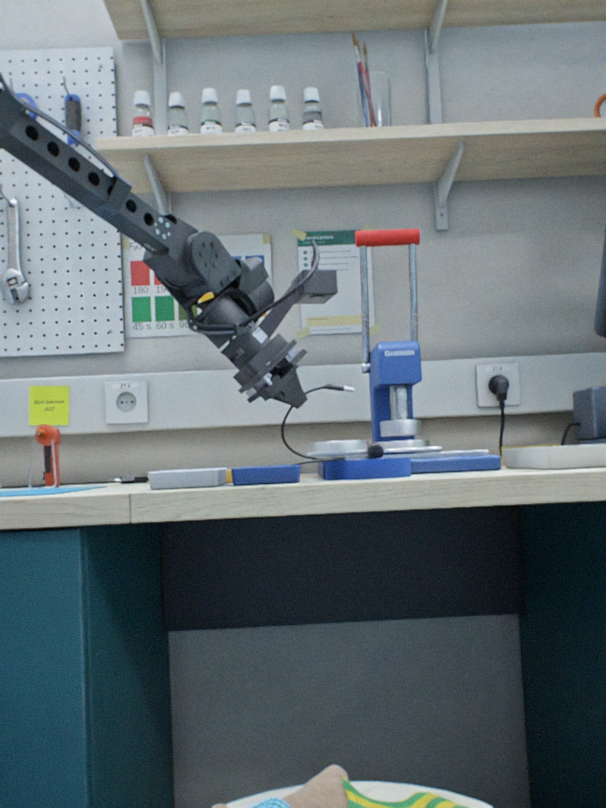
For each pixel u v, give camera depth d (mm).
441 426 1707
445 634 1682
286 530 1598
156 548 1540
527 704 1617
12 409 1636
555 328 1724
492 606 1596
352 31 1756
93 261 1693
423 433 1706
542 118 1751
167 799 1540
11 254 1670
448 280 1726
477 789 1664
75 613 1004
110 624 1135
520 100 1752
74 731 996
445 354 1717
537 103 1753
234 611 1587
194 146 1469
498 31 1761
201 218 1726
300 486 996
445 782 1664
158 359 1706
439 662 1678
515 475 1001
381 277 1724
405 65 1753
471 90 1752
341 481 1023
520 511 1601
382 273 1725
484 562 1600
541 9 1690
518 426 1710
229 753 1660
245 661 1672
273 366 1038
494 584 1598
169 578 1589
